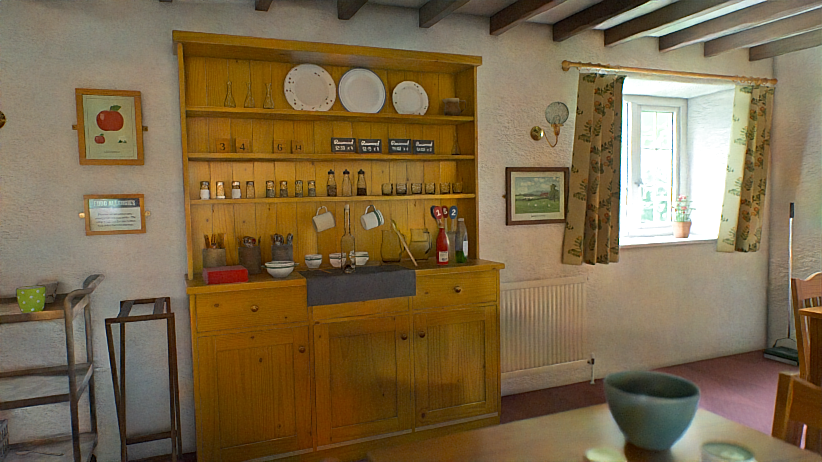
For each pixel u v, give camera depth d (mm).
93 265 2634
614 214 3674
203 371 2411
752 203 4165
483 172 3401
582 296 3644
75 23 2557
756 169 4130
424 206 3245
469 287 2886
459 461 1110
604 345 3832
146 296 2726
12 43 2469
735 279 4285
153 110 2699
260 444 2520
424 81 3204
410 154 3195
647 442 1129
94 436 2564
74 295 2156
